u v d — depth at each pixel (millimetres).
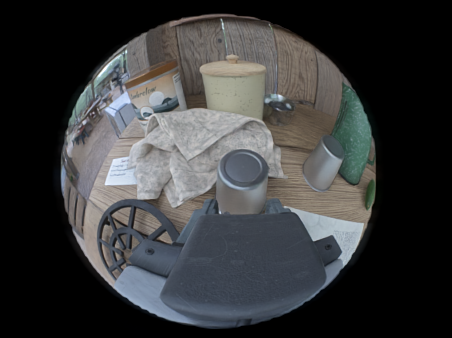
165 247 54
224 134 199
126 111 673
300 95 340
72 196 651
